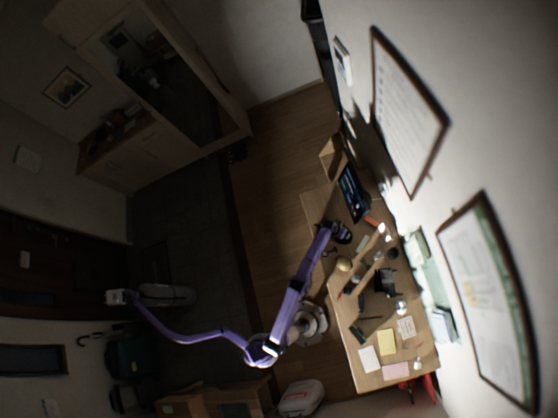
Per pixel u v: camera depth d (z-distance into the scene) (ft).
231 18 5.903
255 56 7.243
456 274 1.852
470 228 1.417
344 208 4.486
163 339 7.703
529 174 0.763
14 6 3.094
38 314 5.070
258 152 8.720
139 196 10.163
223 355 6.887
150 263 8.827
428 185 2.041
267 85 8.450
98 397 5.274
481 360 1.522
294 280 2.945
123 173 8.584
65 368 4.949
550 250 0.699
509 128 0.808
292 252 7.234
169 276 8.376
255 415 4.811
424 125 1.623
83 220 7.534
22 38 3.985
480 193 1.229
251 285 7.312
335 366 5.826
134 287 8.795
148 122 6.907
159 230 9.179
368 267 4.028
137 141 7.394
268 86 8.503
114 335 6.962
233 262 7.750
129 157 7.932
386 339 3.547
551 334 0.672
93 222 7.936
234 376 6.566
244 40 6.636
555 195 0.624
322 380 5.799
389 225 4.119
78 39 3.972
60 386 4.396
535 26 0.426
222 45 6.609
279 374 6.207
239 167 8.791
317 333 6.137
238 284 7.467
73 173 7.646
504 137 0.864
